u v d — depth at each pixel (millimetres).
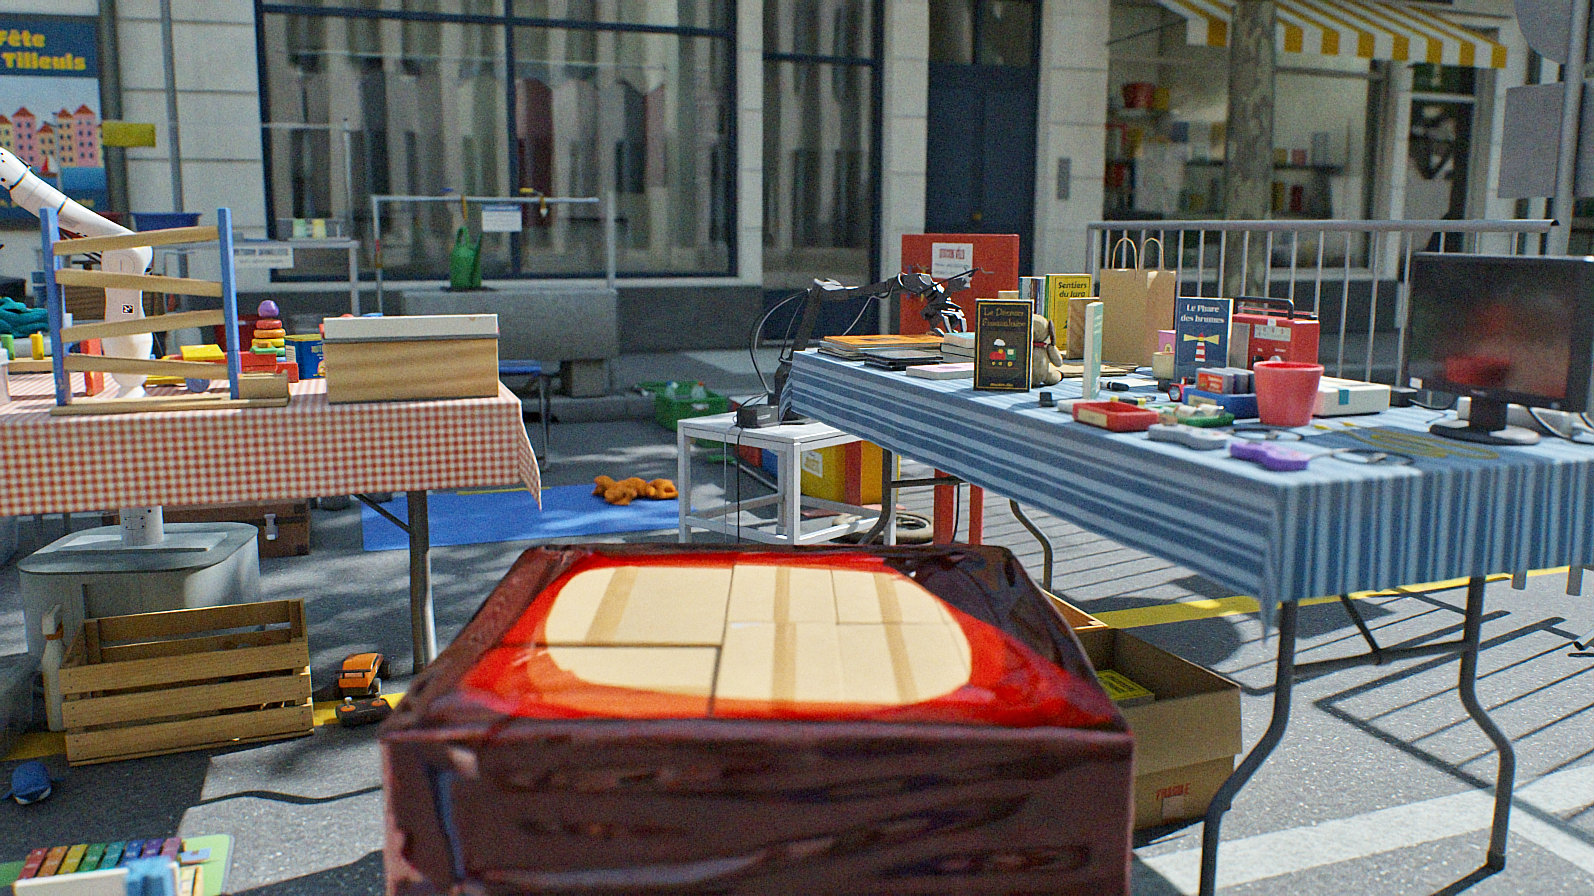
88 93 7964
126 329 2101
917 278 3327
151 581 2760
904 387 2587
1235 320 2568
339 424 2176
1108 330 3001
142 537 2922
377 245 6567
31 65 7828
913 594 1912
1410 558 1645
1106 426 1953
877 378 2717
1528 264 1799
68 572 2731
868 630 1732
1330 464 1680
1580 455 1758
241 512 3950
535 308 6709
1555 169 4322
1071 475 1998
